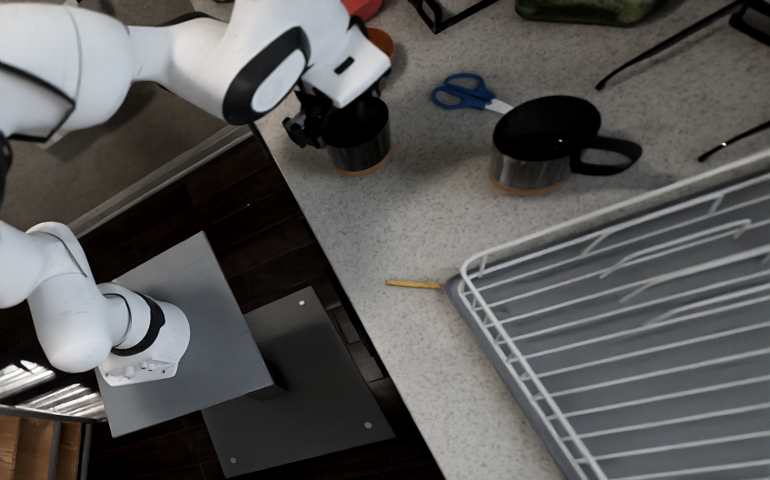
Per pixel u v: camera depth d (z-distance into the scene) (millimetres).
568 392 519
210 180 1917
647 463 483
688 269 486
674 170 524
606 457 489
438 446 594
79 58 390
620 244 522
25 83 382
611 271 507
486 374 582
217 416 1639
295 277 1598
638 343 508
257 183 1778
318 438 1421
